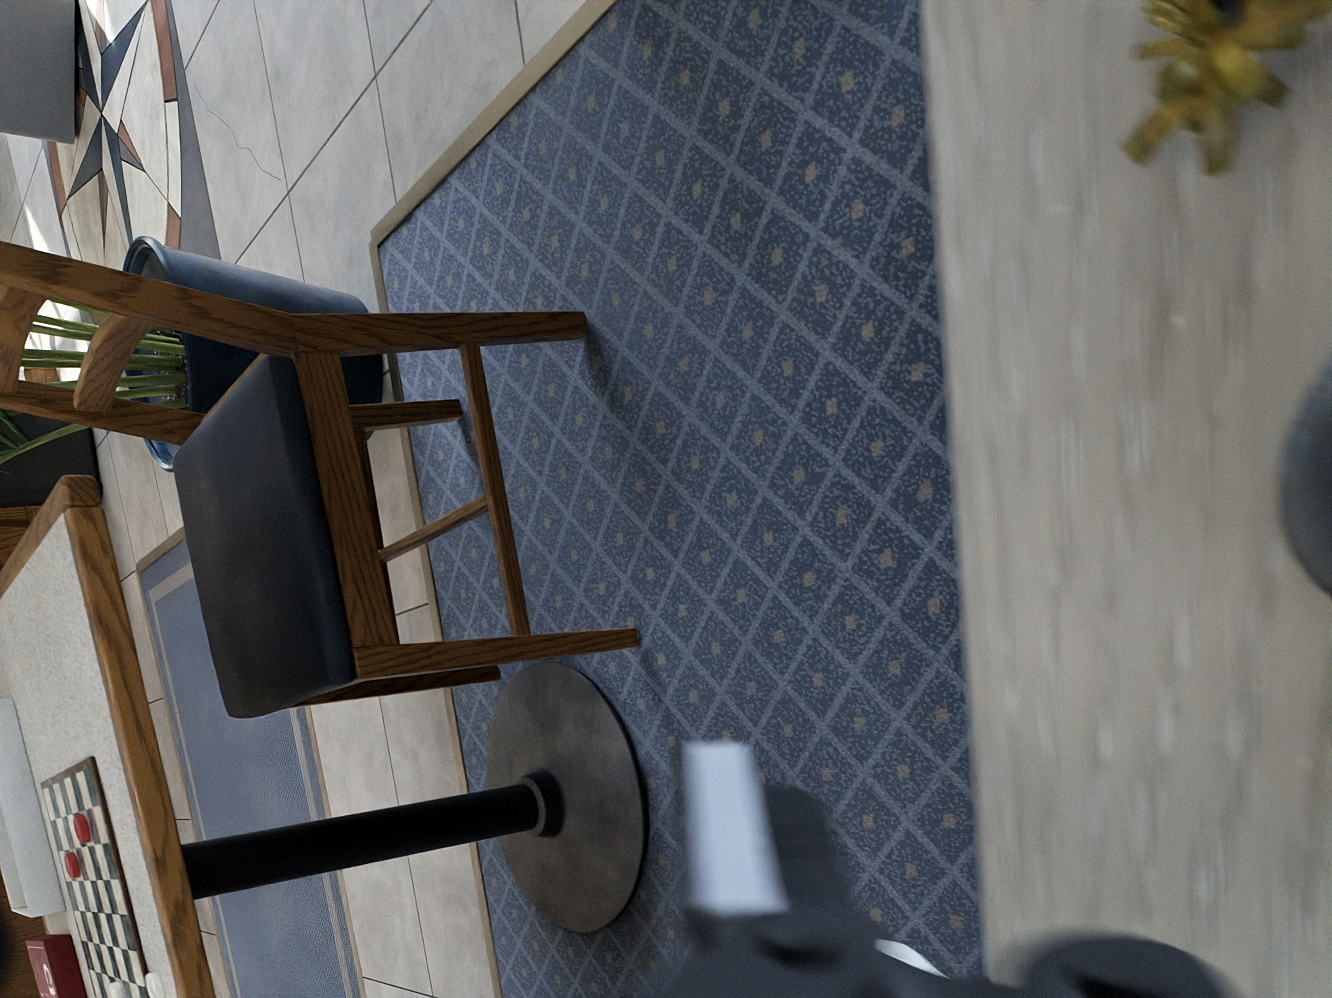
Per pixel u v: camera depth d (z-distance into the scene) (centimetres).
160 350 176.5
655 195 132.3
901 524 115.3
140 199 267.0
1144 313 19.9
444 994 234.2
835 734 129.4
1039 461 22.1
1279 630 19.3
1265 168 17.9
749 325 125.4
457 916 220.5
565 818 172.8
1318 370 18.0
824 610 126.3
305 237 204.8
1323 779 19.3
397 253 180.9
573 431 155.2
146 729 102.8
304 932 296.9
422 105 165.8
